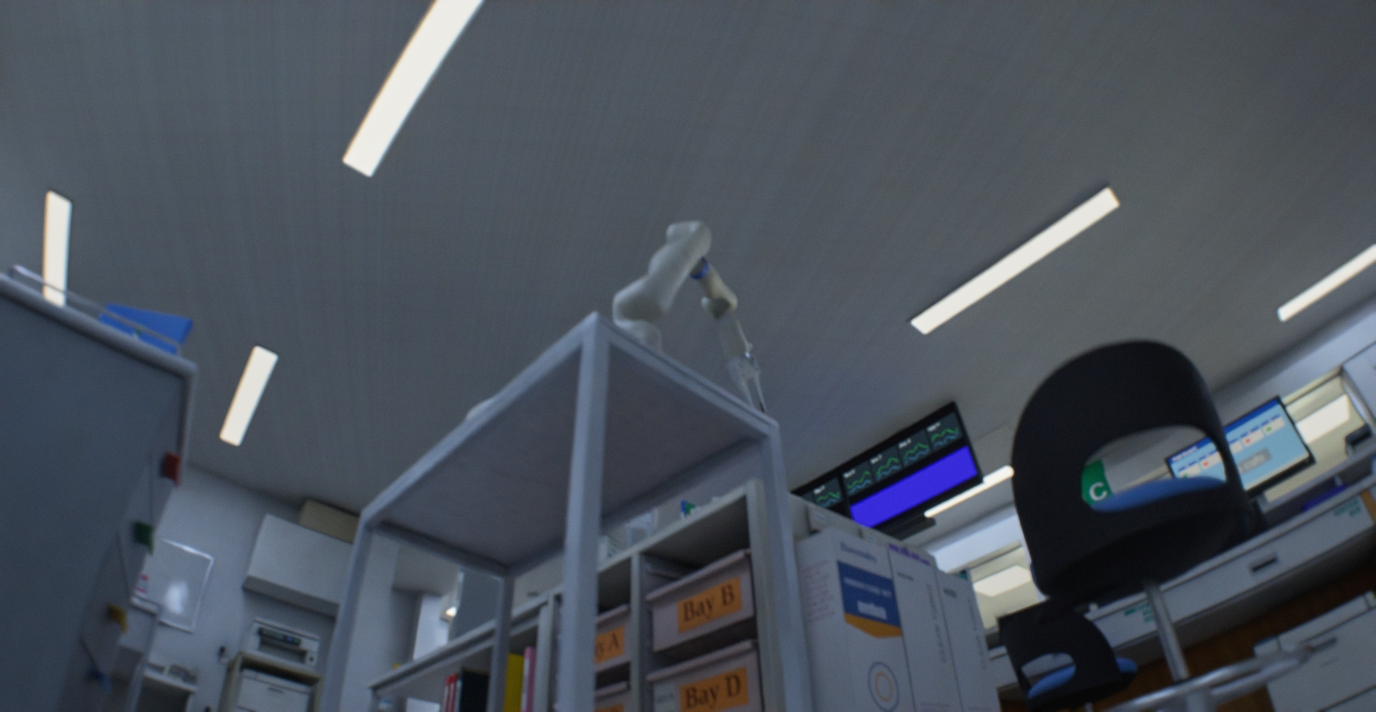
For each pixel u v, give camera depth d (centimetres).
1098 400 100.0
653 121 264.5
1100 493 478.1
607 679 164.8
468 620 237.6
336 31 221.5
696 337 363.1
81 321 97.0
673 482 142.5
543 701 167.8
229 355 352.5
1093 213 305.6
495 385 385.2
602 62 243.5
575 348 106.9
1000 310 358.3
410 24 223.8
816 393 405.8
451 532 160.1
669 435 131.3
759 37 239.2
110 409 96.3
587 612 76.6
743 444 132.6
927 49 243.8
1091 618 216.3
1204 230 316.6
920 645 135.7
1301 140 269.9
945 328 367.4
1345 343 357.5
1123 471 457.6
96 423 93.3
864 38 240.3
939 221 309.9
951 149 279.4
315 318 335.1
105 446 92.8
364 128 253.0
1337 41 226.4
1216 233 318.3
